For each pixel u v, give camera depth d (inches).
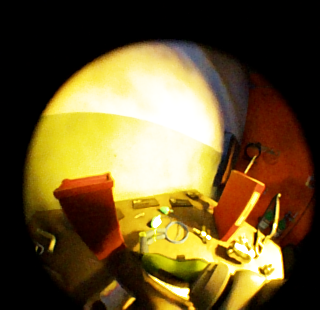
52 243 3.26
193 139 18.11
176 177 20.70
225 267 2.46
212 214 15.40
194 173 24.04
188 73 8.67
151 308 2.94
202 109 15.06
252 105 24.50
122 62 3.82
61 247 3.89
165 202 16.64
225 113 19.80
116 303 2.01
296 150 12.97
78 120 5.66
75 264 3.58
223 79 12.12
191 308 3.08
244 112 27.28
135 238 8.56
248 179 7.37
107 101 6.60
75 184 3.49
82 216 3.33
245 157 38.29
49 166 5.19
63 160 6.48
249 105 25.94
